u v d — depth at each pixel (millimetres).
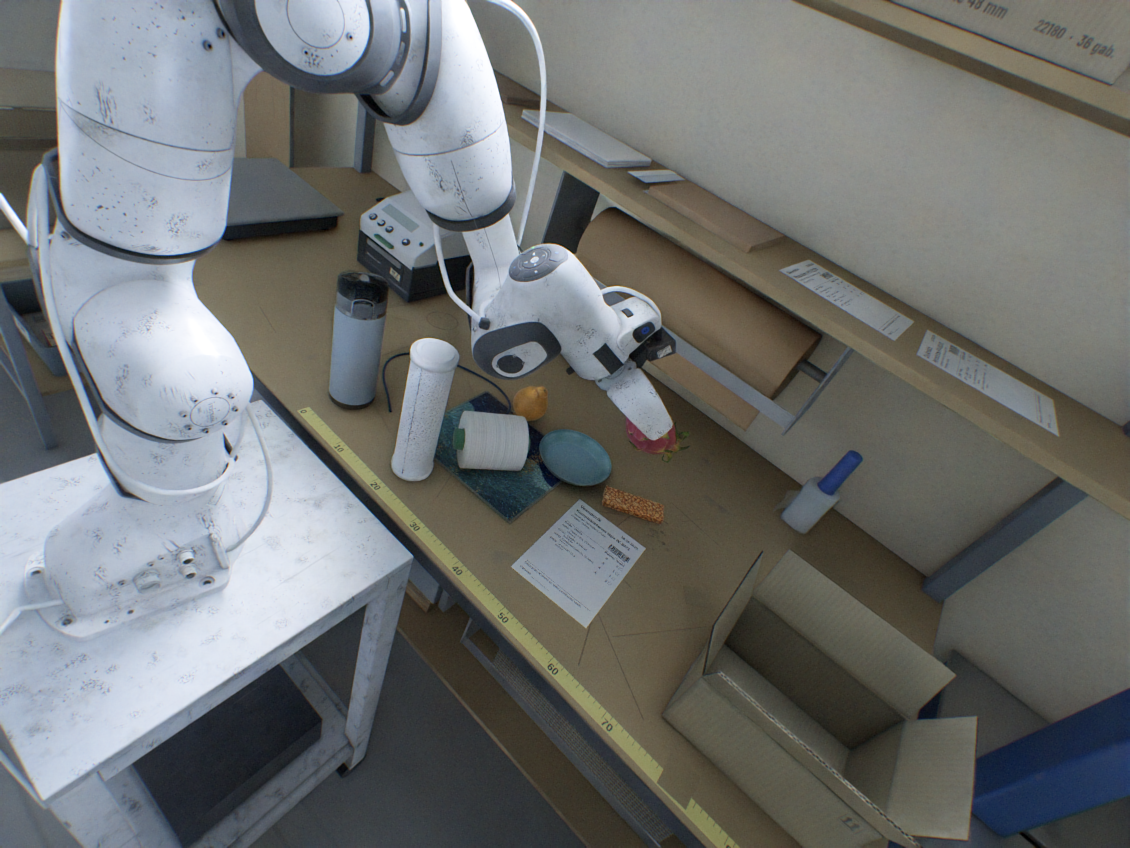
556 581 886
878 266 1053
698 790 721
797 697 849
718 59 1096
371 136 1731
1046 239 897
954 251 975
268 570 745
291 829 1265
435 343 819
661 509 1063
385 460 957
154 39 372
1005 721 1101
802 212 1100
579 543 958
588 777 1122
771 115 1074
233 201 1303
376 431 999
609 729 742
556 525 971
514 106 1176
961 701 1103
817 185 1068
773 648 842
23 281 1792
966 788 620
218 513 678
